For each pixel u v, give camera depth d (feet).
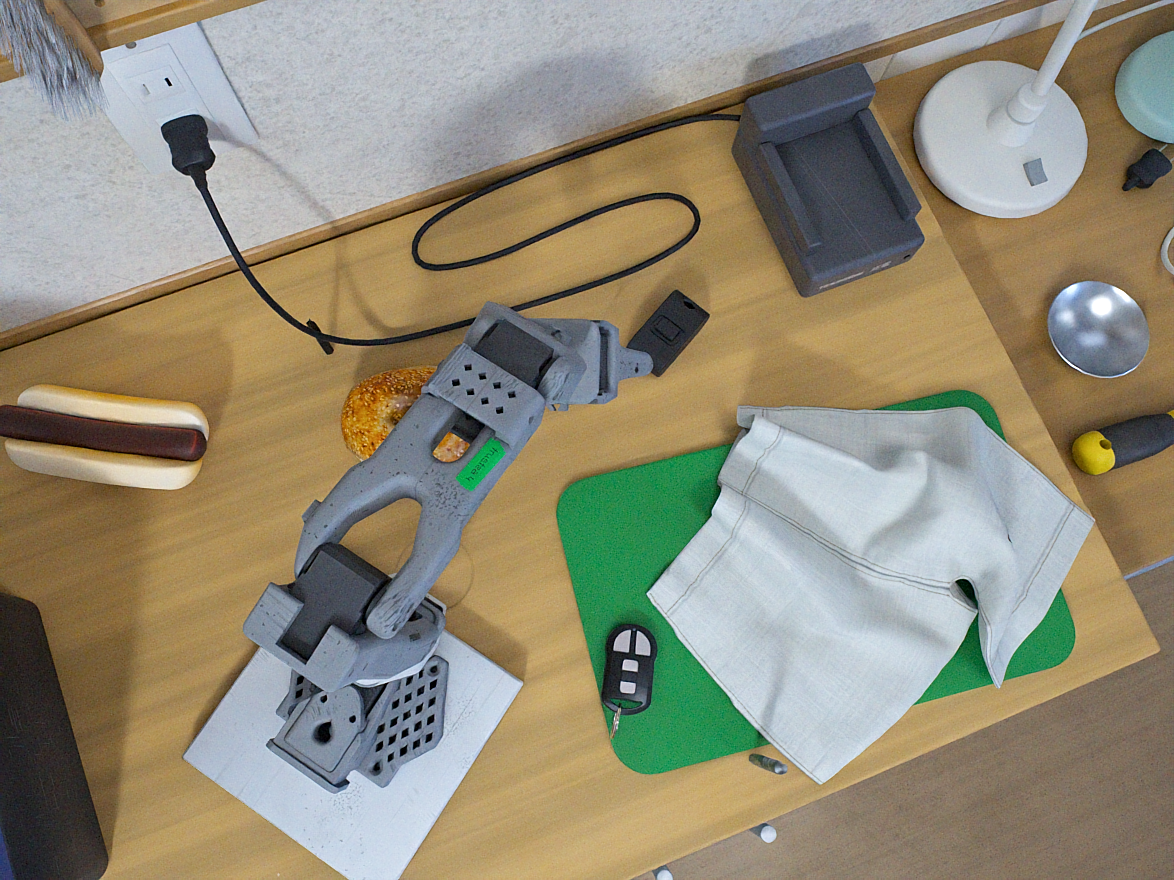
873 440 2.292
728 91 2.520
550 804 2.083
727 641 2.155
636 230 2.451
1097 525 2.436
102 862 1.994
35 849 1.755
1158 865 4.662
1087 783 4.760
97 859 1.975
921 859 4.654
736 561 2.205
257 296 2.385
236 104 1.850
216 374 2.330
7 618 1.997
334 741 1.833
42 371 2.324
